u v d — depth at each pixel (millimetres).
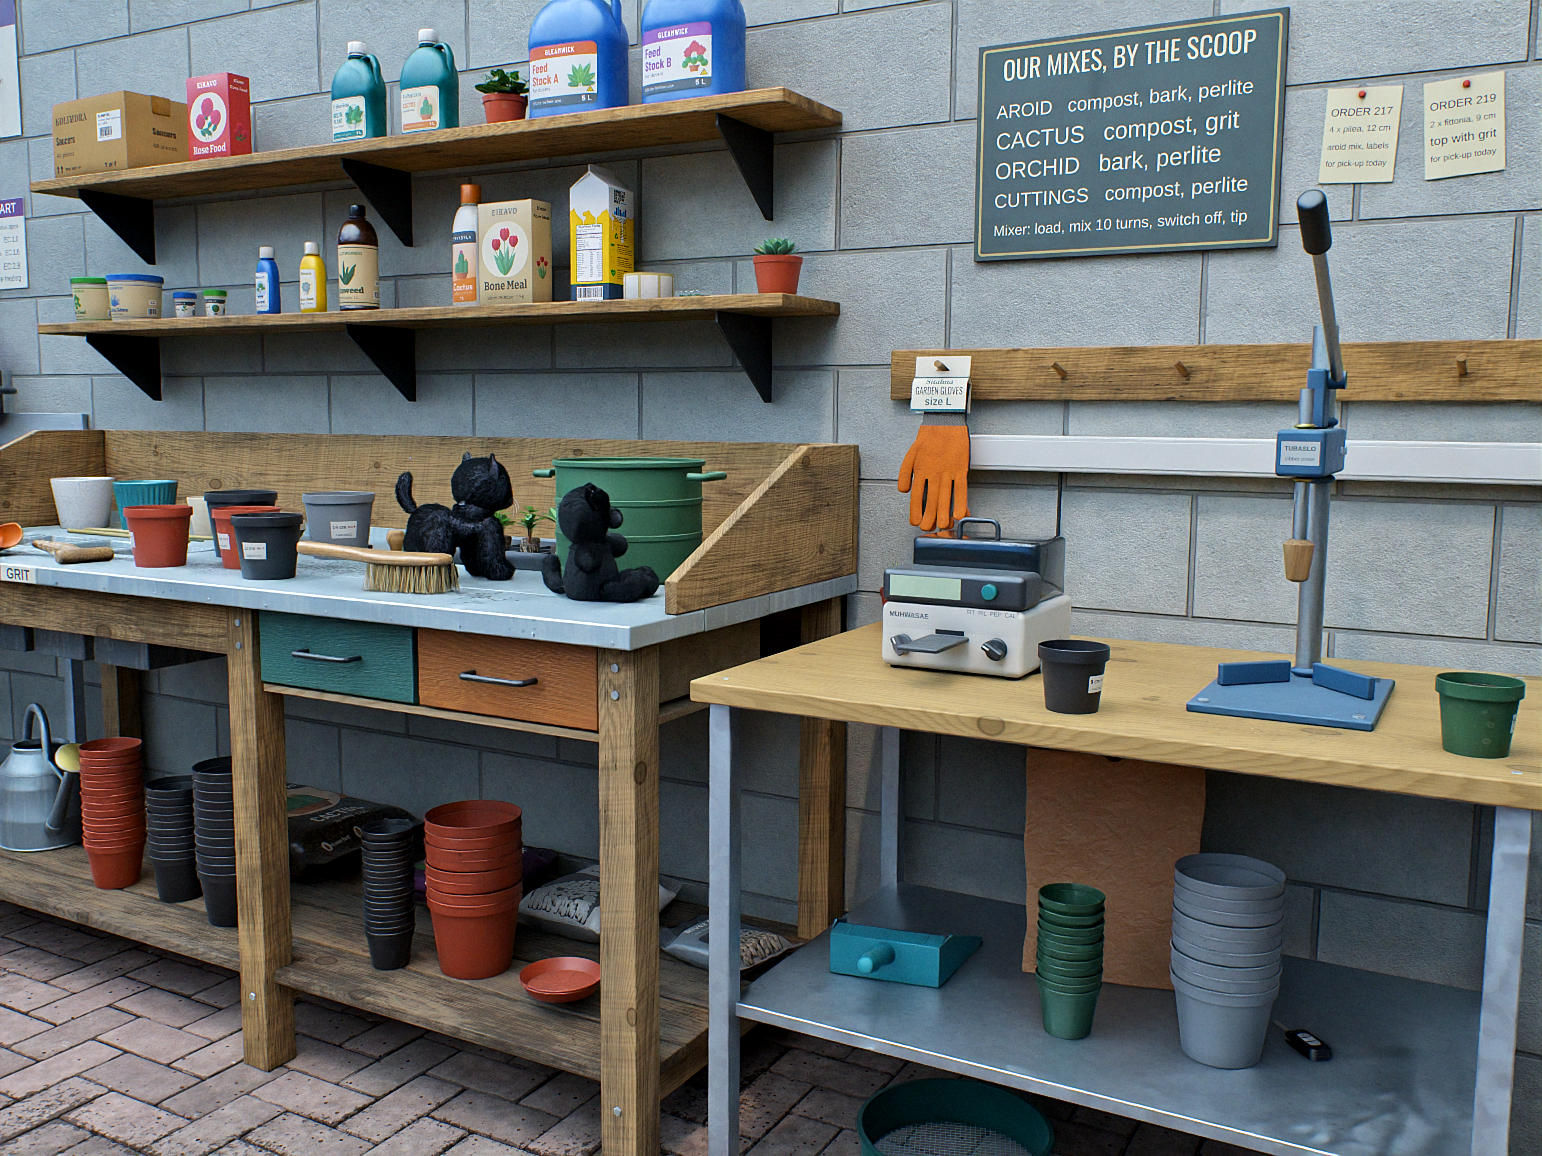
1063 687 1713
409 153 2759
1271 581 2183
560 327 2829
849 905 2625
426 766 3141
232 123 3050
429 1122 2255
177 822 2713
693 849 2793
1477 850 2074
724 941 1955
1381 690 1819
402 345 2992
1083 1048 1845
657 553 2317
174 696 3562
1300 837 2200
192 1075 2419
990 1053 1829
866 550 2533
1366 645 2123
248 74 3204
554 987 2257
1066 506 2337
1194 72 2152
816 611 2501
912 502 2367
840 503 2443
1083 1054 1828
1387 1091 1733
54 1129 2226
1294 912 2216
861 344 2496
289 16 3121
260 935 2393
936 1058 1827
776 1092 2363
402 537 2469
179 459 3397
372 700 2228
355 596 2169
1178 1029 1904
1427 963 2125
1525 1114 2078
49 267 3643
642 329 2729
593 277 2602
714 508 2638
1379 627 2111
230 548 2513
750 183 2475
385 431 3101
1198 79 2151
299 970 2419
